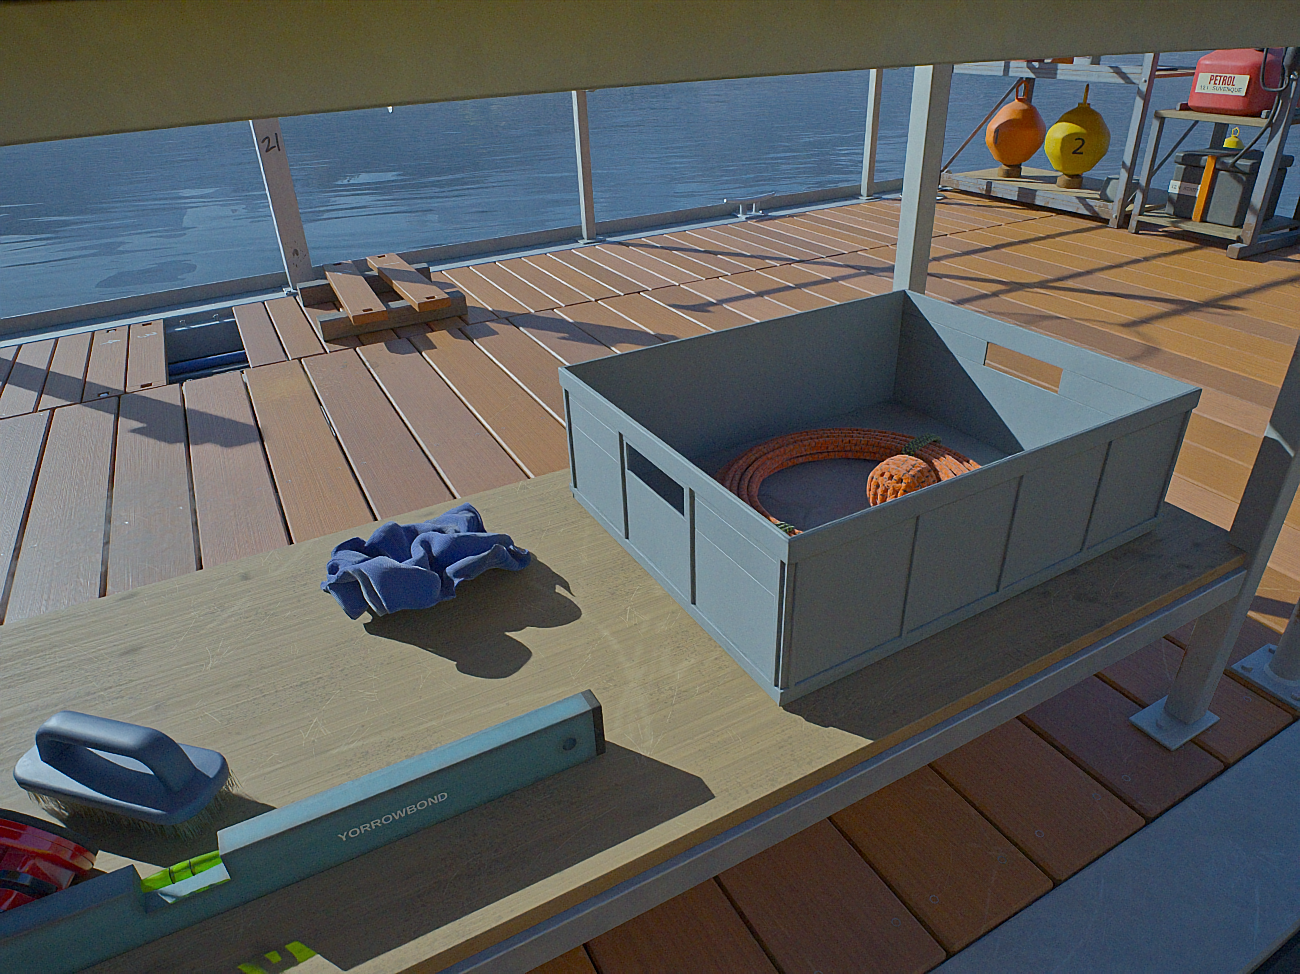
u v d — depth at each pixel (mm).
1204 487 1478
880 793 927
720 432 1078
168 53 259
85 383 2164
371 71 288
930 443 1042
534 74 315
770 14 349
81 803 597
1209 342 2093
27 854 517
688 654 760
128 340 2446
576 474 978
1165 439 830
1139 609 793
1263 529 843
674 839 589
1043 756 962
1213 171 2856
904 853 859
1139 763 945
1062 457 742
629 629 794
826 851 865
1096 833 868
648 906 596
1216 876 815
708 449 1080
